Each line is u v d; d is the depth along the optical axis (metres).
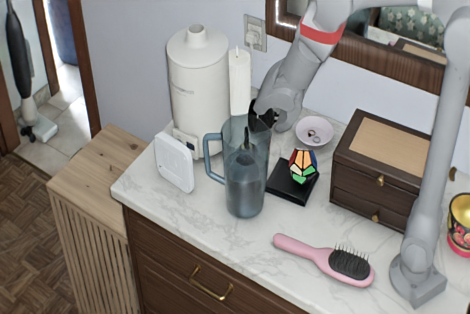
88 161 1.921
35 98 3.120
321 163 1.366
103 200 1.786
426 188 0.982
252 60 1.552
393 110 1.393
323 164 1.363
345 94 1.457
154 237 1.340
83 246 1.881
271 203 1.277
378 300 1.082
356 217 1.238
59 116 3.100
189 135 1.348
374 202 1.196
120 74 1.970
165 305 1.457
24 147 2.917
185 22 1.677
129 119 2.054
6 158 2.858
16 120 3.029
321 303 1.083
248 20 1.524
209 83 1.281
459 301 1.070
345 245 1.183
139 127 2.040
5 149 2.862
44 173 2.768
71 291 2.257
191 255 1.280
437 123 0.919
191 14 1.649
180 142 1.274
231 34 1.594
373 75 1.383
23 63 2.746
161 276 1.409
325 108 1.515
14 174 2.769
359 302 1.081
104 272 1.872
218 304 1.313
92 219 1.754
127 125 2.078
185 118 1.330
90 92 2.102
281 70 1.065
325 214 1.248
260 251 1.179
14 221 2.540
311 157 1.256
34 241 2.452
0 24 2.791
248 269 1.151
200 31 1.314
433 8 0.849
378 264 1.144
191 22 1.663
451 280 1.106
